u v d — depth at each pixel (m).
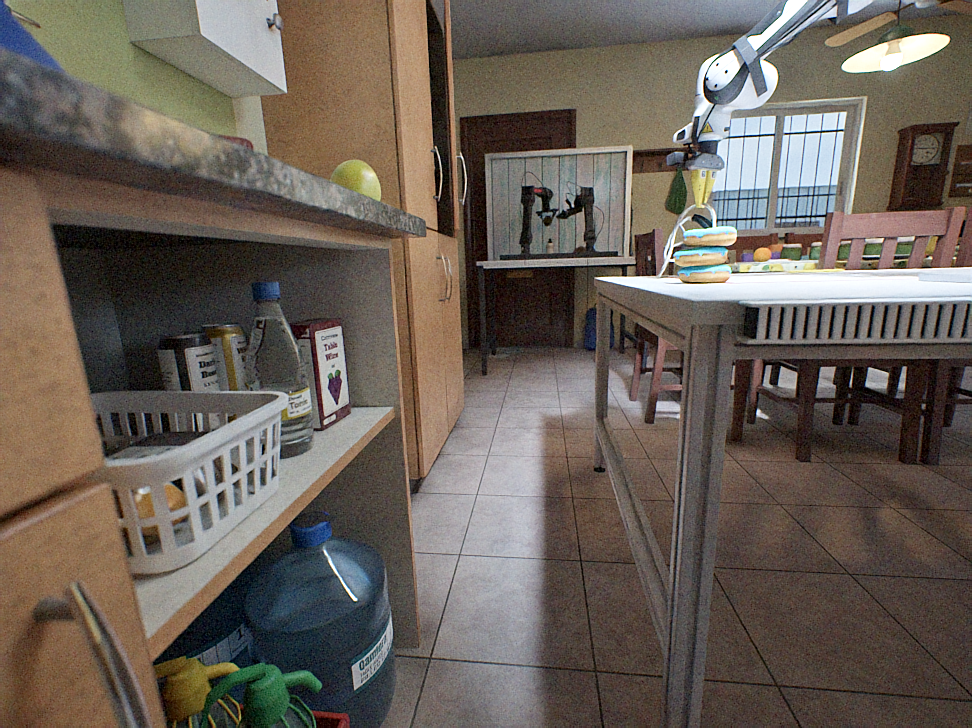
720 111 1.063
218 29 0.903
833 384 2.736
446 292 1.693
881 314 0.453
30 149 0.191
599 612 0.994
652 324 0.738
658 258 1.992
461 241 4.160
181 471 0.352
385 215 0.561
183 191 0.294
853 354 0.502
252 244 0.770
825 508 1.380
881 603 0.995
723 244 0.839
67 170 0.229
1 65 0.162
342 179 0.635
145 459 0.329
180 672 0.534
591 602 1.024
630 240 3.823
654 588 0.757
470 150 3.975
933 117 3.516
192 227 0.346
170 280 0.803
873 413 2.206
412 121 1.365
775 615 0.970
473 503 1.474
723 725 0.743
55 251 0.216
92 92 0.195
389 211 0.576
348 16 1.209
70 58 0.765
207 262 0.787
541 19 3.251
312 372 0.668
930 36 1.763
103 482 0.242
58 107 0.181
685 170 3.794
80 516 0.227
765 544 1.214
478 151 3.975
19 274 0.201
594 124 3.814
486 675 0.848
